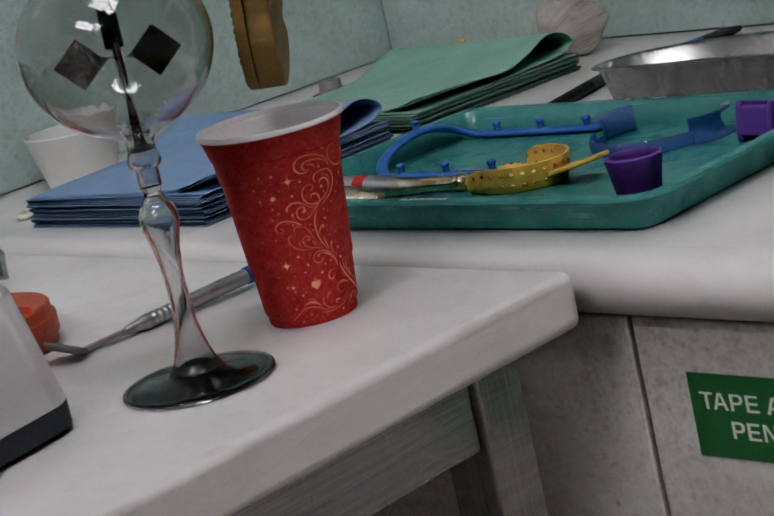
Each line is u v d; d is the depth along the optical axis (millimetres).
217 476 852
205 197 1335
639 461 1081
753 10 1650
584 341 1081
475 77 1594
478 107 1559
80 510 818
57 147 1569
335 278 1020
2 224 1513
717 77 1350
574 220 1096
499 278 1035
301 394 909
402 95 1600
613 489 1102
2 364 900
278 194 997
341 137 1442
